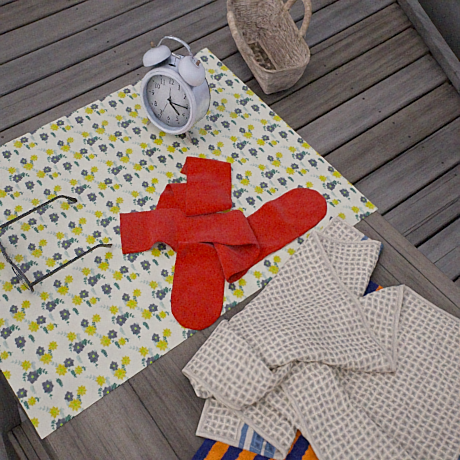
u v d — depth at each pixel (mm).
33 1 3074
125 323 1111
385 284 1171
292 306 1116
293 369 1038
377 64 2909
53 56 2872
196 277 1162
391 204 2472
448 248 2367
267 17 2936
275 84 2721
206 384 1021
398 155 2631
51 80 2789
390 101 2781
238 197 1271
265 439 997
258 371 1005
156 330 1105
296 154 1338
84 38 2946
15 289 1142
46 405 1029
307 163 1326
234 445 995
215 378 1021
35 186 1270
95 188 1272
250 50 2668
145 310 1126
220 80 1455
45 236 1206
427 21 2994
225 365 1025
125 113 1388
